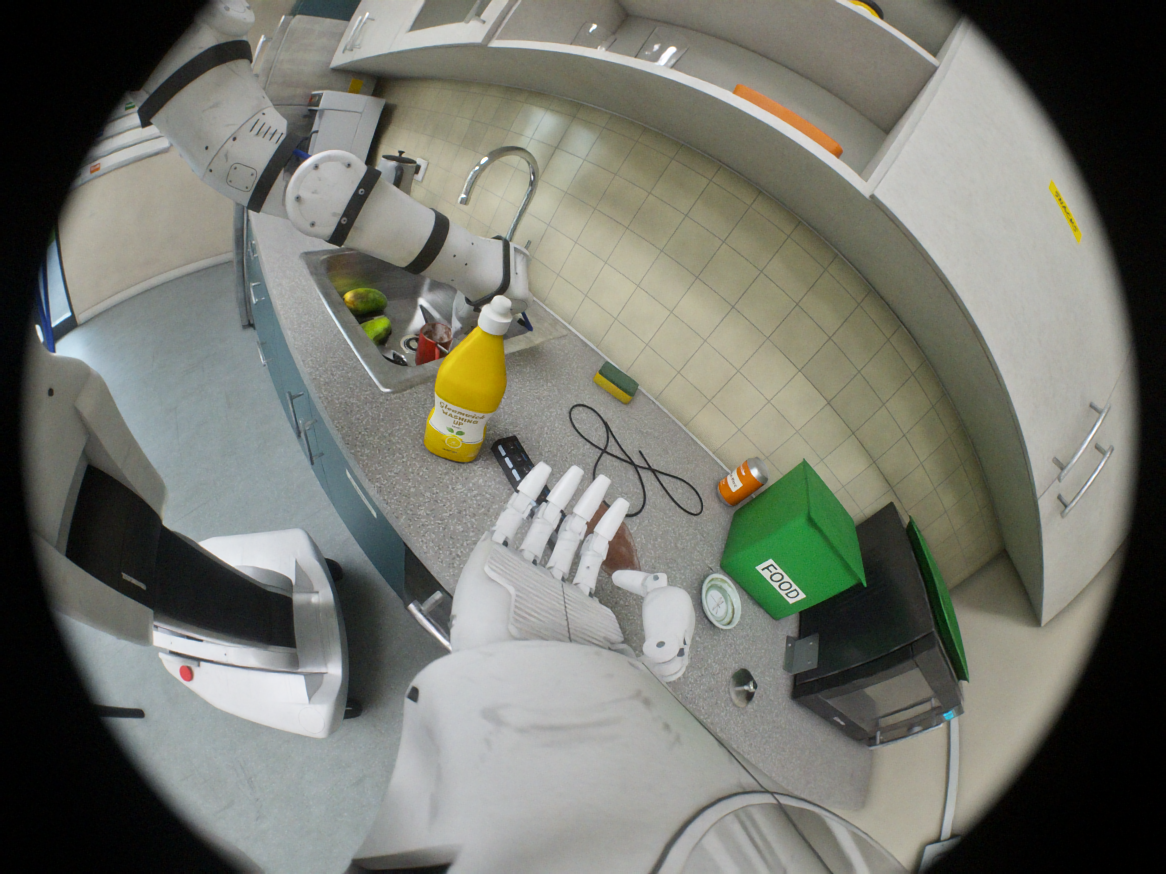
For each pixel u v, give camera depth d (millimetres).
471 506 367
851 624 361
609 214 641
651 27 336
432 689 51
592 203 647
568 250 730
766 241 501
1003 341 128
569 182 648
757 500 571
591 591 178
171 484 517
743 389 650
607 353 794
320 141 631
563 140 600
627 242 651
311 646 472
